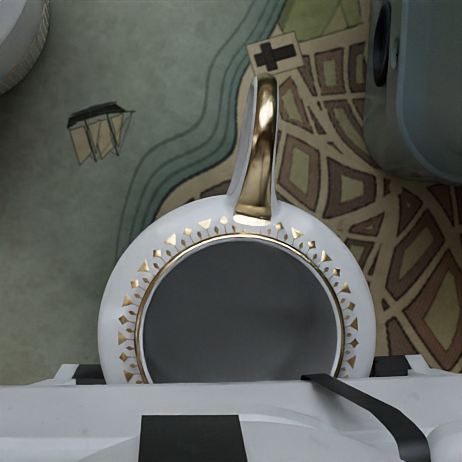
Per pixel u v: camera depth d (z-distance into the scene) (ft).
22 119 1.171
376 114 1.090
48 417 0.696
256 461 0.391
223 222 0.878
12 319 1.164
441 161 0.937
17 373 1.162
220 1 1.187
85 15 1.179
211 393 0.738
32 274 1.166
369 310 0.891
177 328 1.153
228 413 0.567
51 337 1.165
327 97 1.190
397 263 1.189
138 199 1.175
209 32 1.185
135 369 0.863
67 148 1.173
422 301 1.189
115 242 1.172
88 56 1.177
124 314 0.872
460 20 0.814
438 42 0.879
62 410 0.710
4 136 1.169
